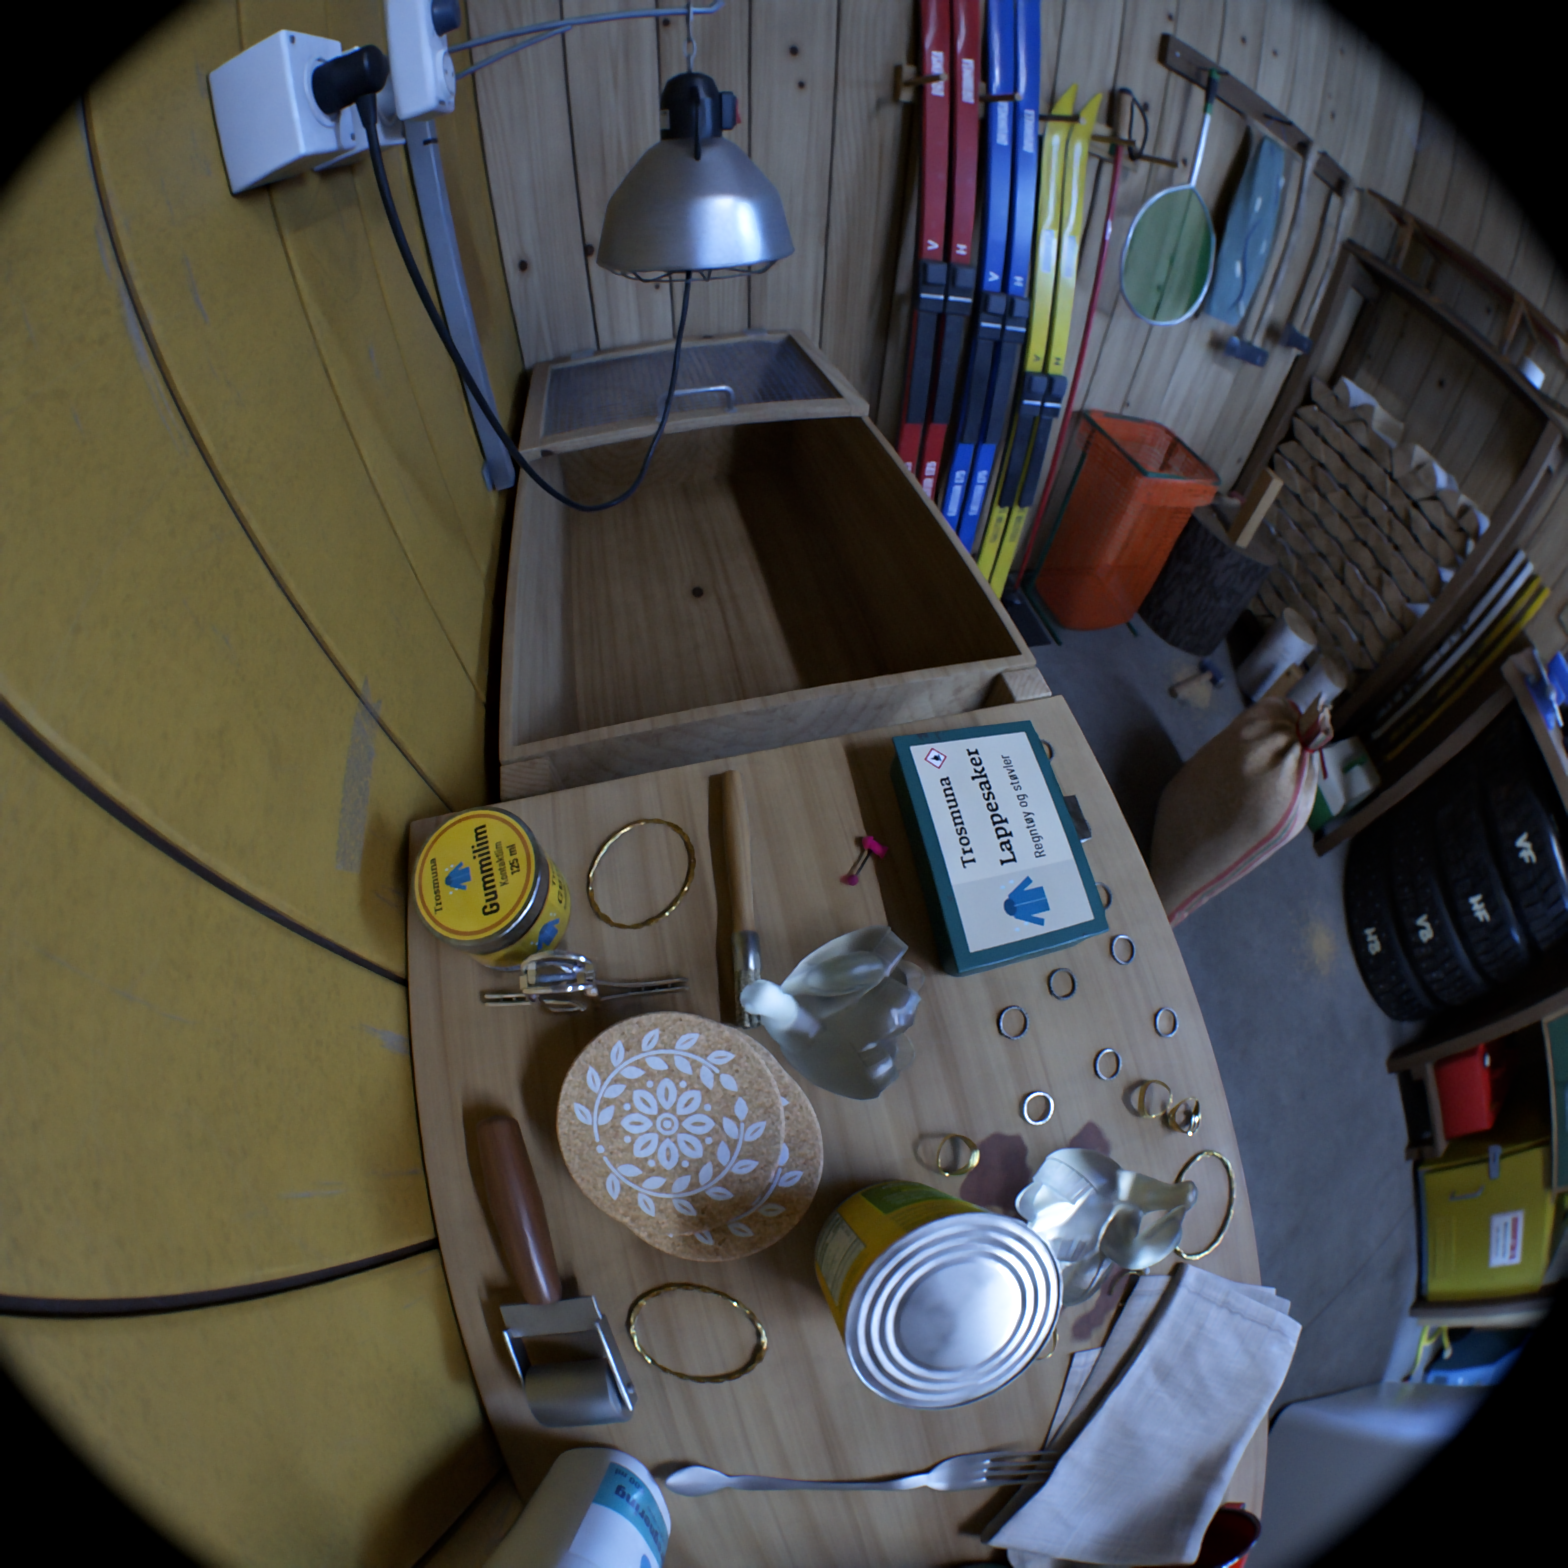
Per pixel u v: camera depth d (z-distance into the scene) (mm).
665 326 914
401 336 350
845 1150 248
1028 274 880
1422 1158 687
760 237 413
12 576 60
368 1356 125
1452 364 518
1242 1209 205
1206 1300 176
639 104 520
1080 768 352
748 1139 222
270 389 188
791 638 934
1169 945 292
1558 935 355
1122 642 1583
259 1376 70
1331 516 1109
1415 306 520
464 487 537
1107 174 639
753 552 1040
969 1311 133
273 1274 107
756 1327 202
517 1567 59
